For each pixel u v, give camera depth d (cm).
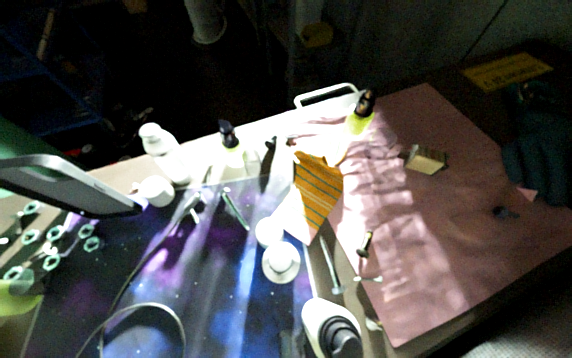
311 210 31.4
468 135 39.0
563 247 29.1
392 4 92.3
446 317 25.1
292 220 30.5
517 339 22.5
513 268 27.8
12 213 31.4
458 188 33.6
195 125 147.6
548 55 51.8
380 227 30.4
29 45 108.9
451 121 40.7
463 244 29.3
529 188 32.4
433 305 25.7
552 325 22.1
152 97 161.6
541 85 37.5
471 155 36.8
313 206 31.8
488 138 38.6
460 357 23.7
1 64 100.9
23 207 31.9
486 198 32.7
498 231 30.2
